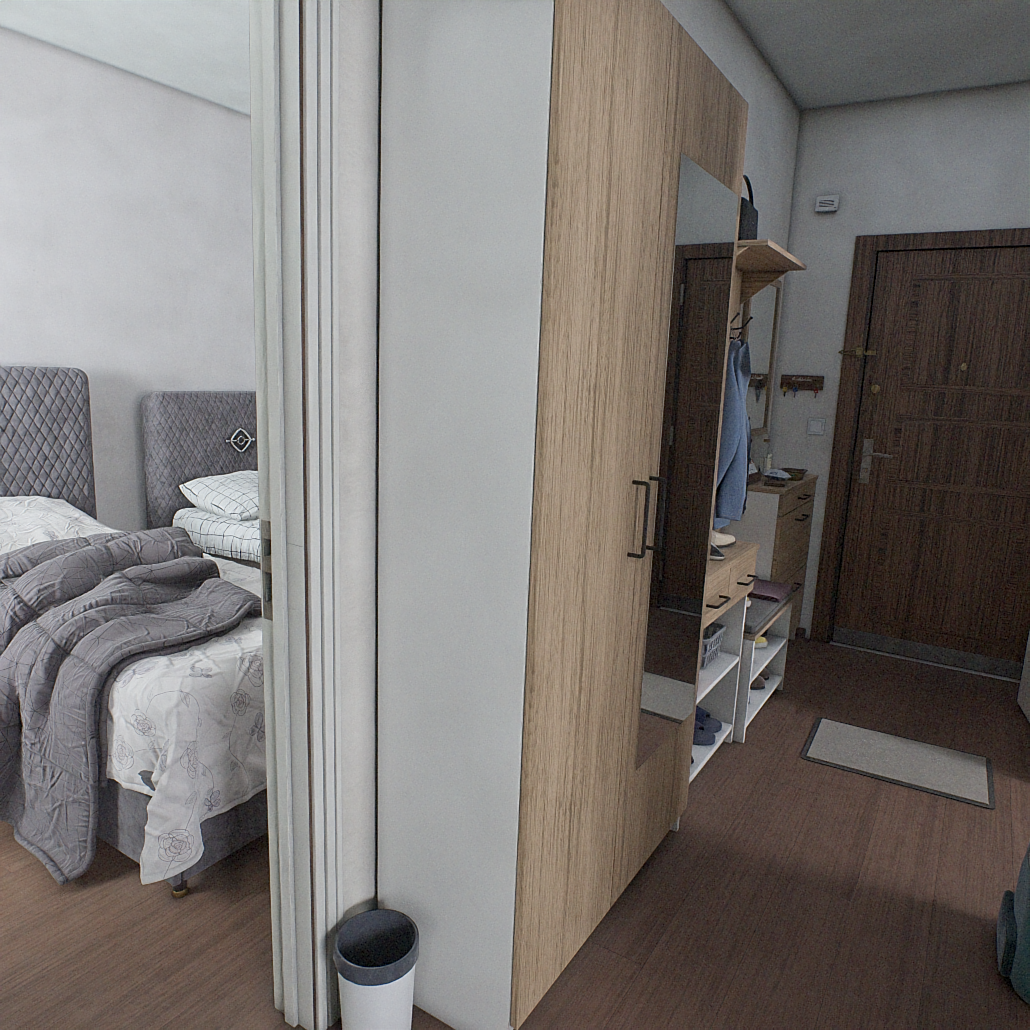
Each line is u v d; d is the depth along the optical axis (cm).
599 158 129.7
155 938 179.3
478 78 123.6
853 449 387.9
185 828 173.4
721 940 186.8
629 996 168.6
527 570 131.9
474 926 150.8
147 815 187.1
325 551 138.1
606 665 162.0
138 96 368.7
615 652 165.3
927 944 187.5
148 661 193.5
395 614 150.4
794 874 213.3
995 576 361.5
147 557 249.2
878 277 371.4
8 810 209.8
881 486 384.0
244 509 374.3
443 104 127.9
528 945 147.8
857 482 389.9
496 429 131.3
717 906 199.1
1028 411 345.8
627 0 130.7
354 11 128.6
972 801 254.0
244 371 443.8
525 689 136.0
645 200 147.6
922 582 379.2
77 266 355.7
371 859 164.2
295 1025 156.8
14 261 332.5
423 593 145.6
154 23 308.8
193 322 411.4
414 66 130.0
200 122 398.4
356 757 155.5
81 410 346.5
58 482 341.5
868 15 278.0
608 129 131.0
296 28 119.7
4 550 277.4
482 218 126.9
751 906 199.5
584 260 130.0
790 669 368.3
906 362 369.7
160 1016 157.6
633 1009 165.1
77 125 346.7
